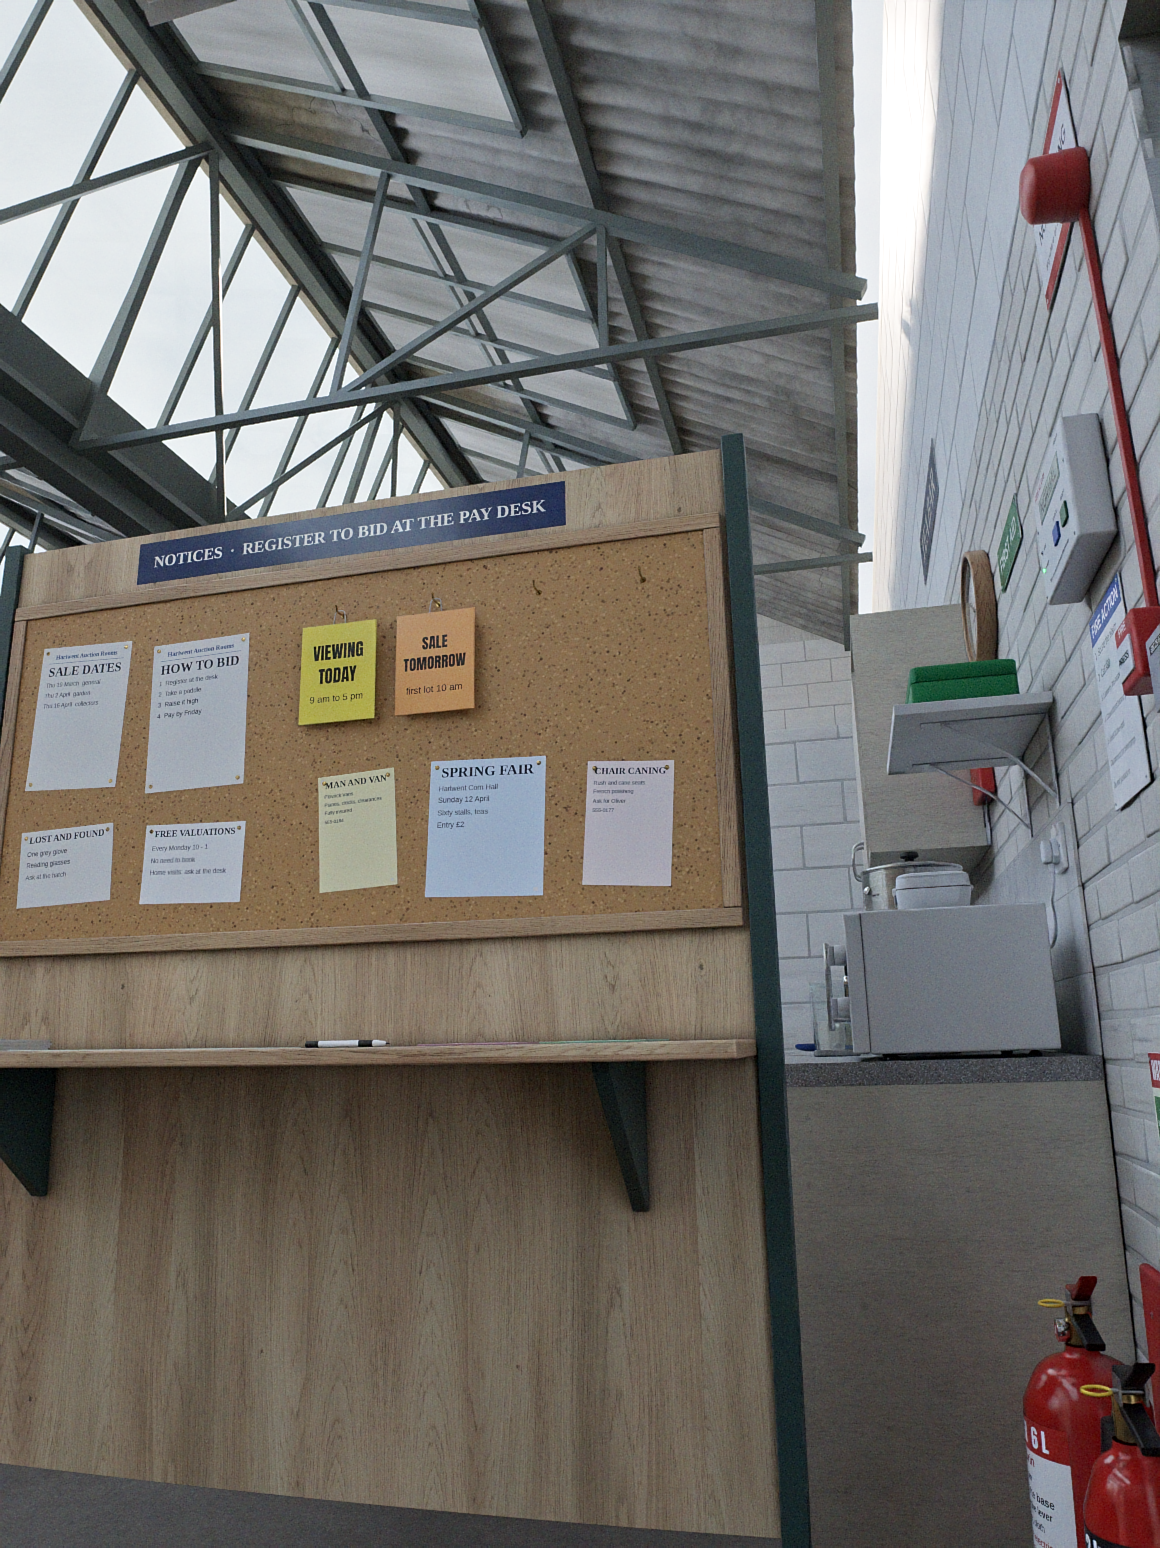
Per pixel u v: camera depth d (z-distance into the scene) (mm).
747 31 3980
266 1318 1767
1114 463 1462
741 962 1715
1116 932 1670
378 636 2001
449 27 4612
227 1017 1909
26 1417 1828
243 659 2061
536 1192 1709
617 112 4736
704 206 5054
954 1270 1795
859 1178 1865
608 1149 1698
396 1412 1682
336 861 1915
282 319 7219
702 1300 1613
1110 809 1658
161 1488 2330
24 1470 2425
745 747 1782
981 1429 1730
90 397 5820
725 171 4747
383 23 4769
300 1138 1825
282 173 6517
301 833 1946
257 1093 1862
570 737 1862
